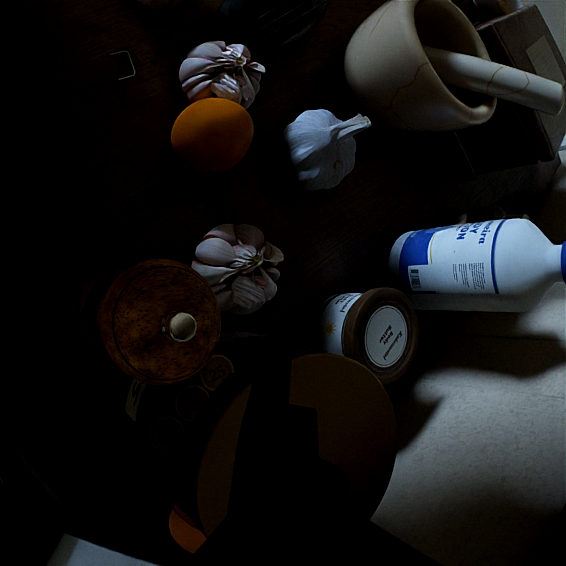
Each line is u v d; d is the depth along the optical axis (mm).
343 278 347
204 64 250
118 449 246
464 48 325
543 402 288
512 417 296
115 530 239
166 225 268
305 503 51
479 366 373
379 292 297
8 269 211
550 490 217
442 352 424
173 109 269
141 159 258
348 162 297
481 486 256
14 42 202
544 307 388
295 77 325
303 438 77
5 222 210
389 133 383
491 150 418
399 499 287
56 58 220
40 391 93
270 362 90
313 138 283
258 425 64
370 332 294
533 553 184
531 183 562
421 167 407
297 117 304
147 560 249
